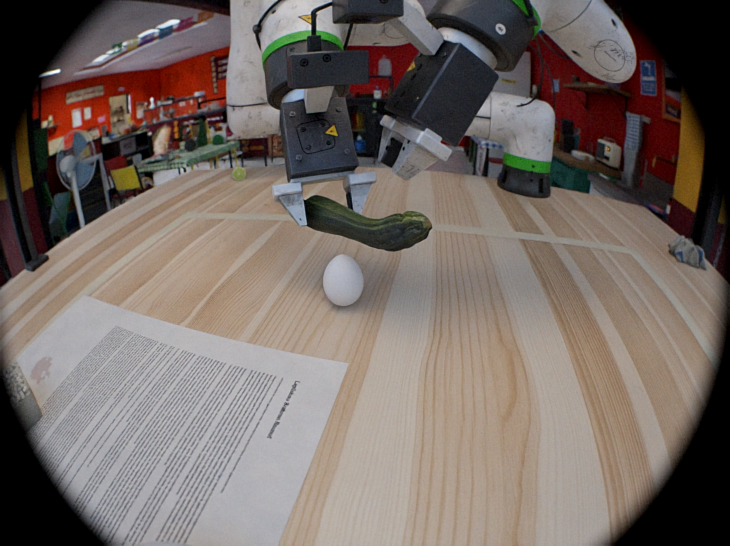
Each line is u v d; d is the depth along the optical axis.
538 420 0.231
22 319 0.315
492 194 0.773
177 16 3.265
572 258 0.483
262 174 0.948
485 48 0.242
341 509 0.179
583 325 0.334
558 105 2.568
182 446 0.210
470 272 0.445
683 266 0.460
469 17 0.218
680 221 0.687
